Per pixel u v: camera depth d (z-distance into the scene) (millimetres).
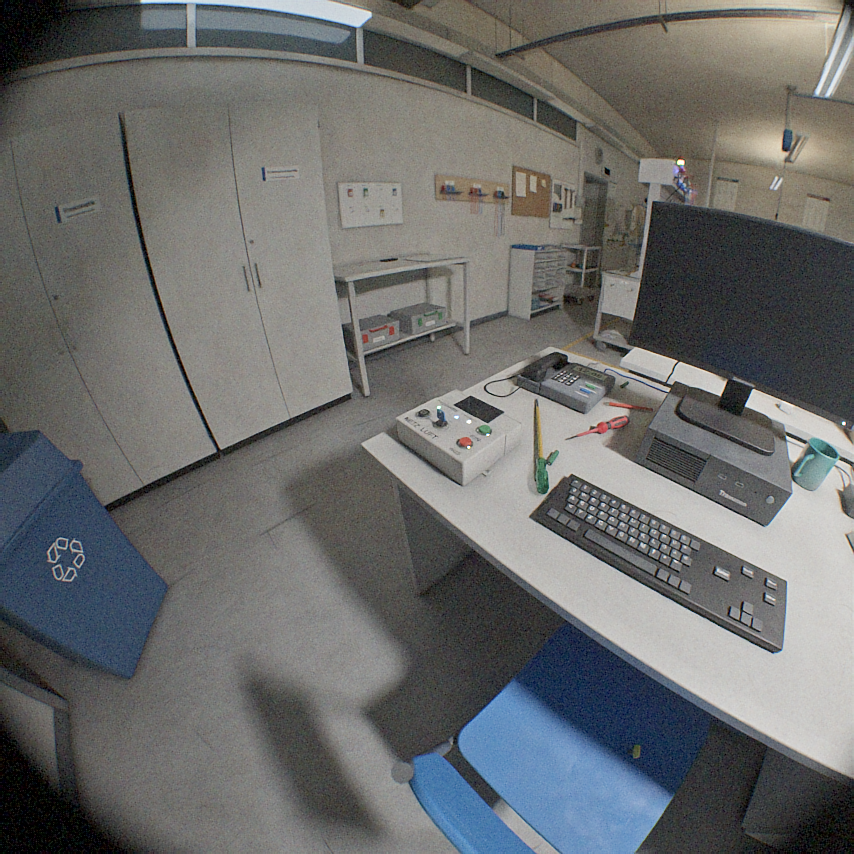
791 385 429
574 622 361
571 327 3730
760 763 399
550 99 2926
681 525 457
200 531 1256
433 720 706
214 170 1120
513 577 428
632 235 6669
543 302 4226
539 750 375
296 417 2052
